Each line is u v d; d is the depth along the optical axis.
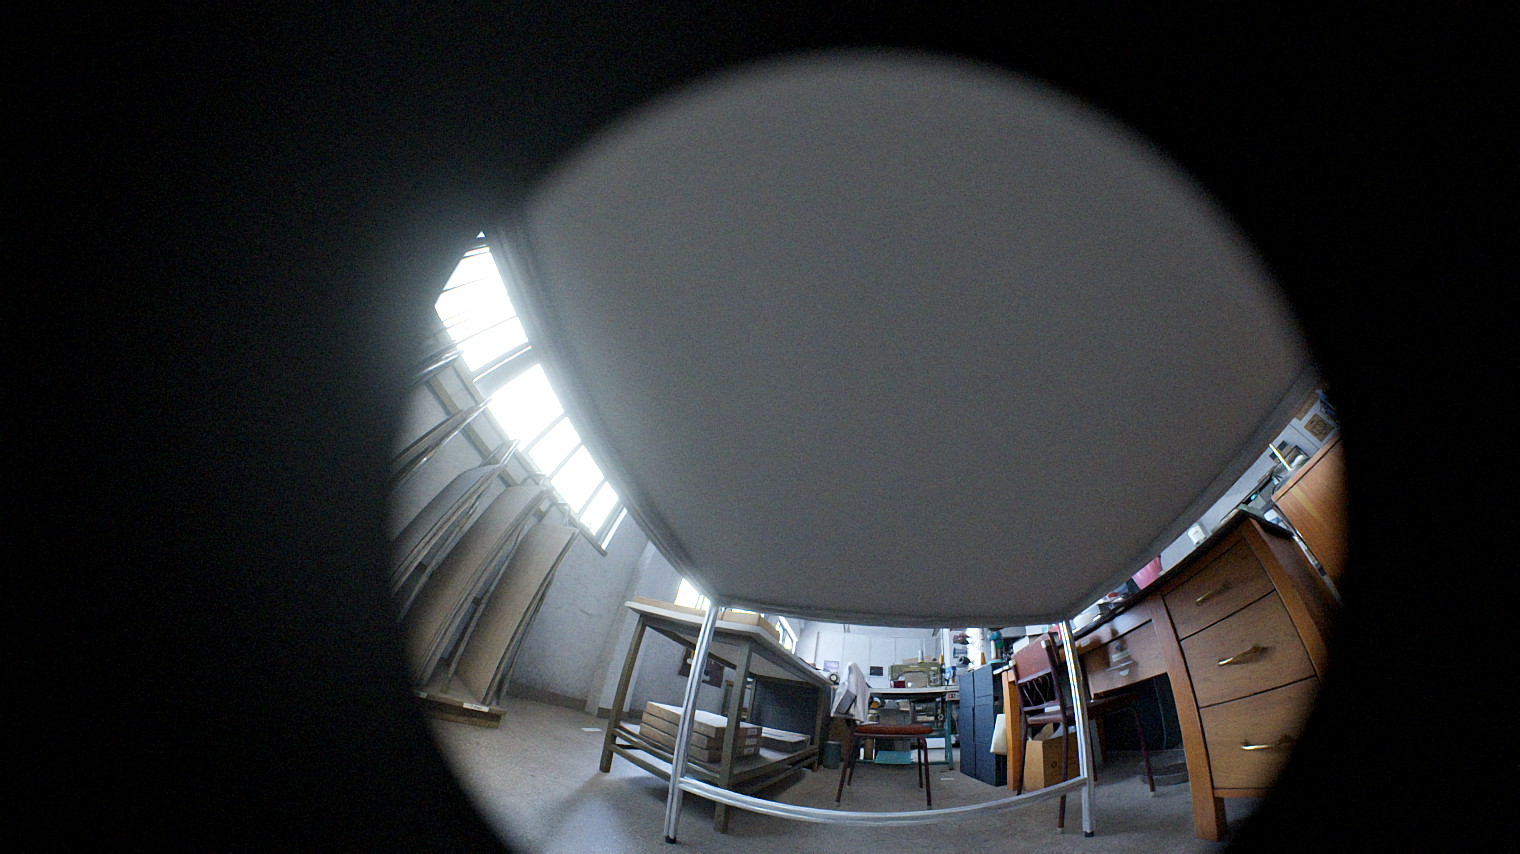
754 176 0.107
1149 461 0.308
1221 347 0.133
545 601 0.925
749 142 0.080
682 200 0.110
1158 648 0.495
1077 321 0.191
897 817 0.455
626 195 0.087
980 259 0.167
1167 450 0.282
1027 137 0.064
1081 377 0.240
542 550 0.731
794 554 0.581
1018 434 0.321
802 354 0.261
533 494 0.611
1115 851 0.236
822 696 1.891
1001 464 0.364
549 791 0.244
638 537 1.871
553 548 0.750
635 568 1.824
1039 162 0.079
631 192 0.087
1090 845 0.302
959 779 1.330
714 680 3.116
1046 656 0.878
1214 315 0.112
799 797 0.944
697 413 0.316
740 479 0.415
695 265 0.167
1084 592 0.701
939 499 0.430
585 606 1.256
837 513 0.470
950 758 1.711
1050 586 0.661
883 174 0.112
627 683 0.768
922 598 0.723
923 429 0.333
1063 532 0.474
